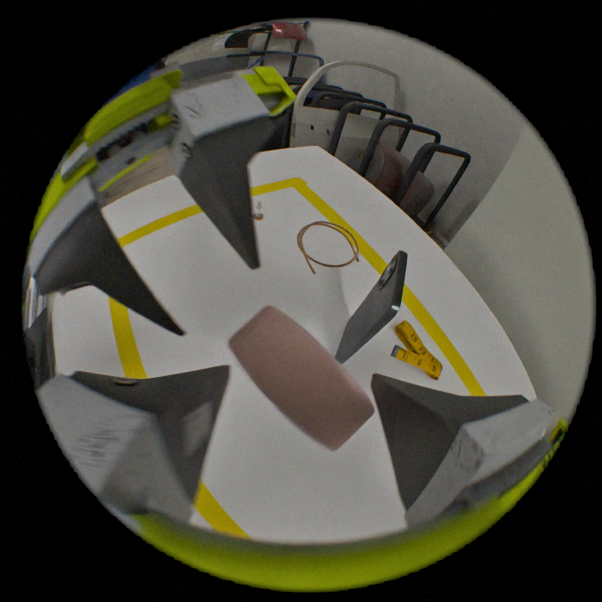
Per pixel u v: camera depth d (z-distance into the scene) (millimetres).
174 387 54
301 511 204
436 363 313
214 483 204
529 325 403
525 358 432
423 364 316
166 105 51
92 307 268
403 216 529
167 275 328
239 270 357
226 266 357
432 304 403
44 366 160
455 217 1516
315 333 330
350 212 487
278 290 353
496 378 350
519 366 378
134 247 340
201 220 397
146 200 405
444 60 600
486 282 491
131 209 385
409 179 875
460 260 538
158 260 337
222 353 290
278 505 205
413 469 50
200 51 1389
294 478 228
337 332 337
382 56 998
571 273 239
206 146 66
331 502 216
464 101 841
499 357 377
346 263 400
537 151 187
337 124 998
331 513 207
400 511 213
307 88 869
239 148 75
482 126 880
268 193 470
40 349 159
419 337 360
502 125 719
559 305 299
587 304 191
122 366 244
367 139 1325
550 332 340
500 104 570
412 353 329
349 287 381
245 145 76
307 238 419
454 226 1561
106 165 50
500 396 51
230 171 77
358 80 1394
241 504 196
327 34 1047
